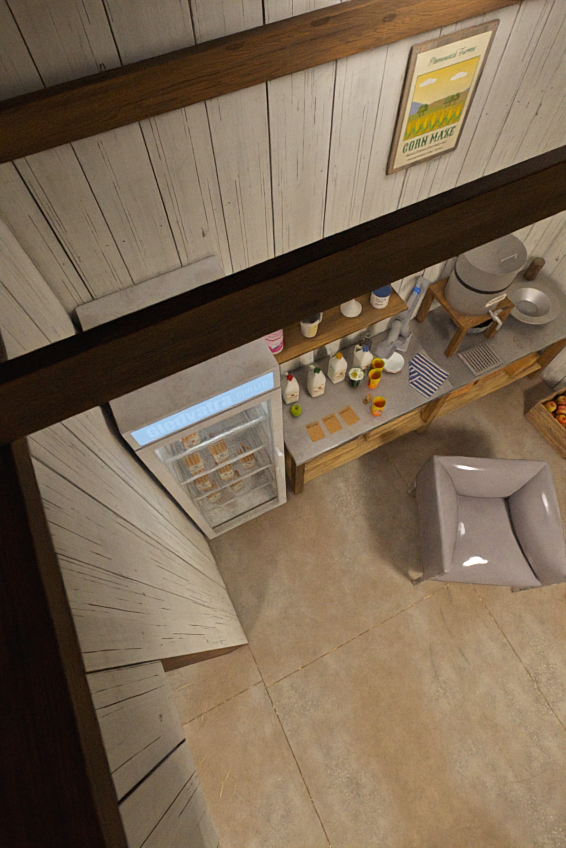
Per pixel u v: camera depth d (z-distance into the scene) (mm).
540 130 2147
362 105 1609
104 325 656
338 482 3423
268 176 1680
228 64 1263
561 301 3173
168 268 1820
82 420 1240
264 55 1286
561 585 3047
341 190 1892
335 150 1715
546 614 2972
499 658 2868
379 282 830
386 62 1520
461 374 2936
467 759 2644
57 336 1404
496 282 2472
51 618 612
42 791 528
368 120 1671
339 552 3193
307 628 2983
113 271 1712
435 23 1435
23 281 1286
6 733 554
